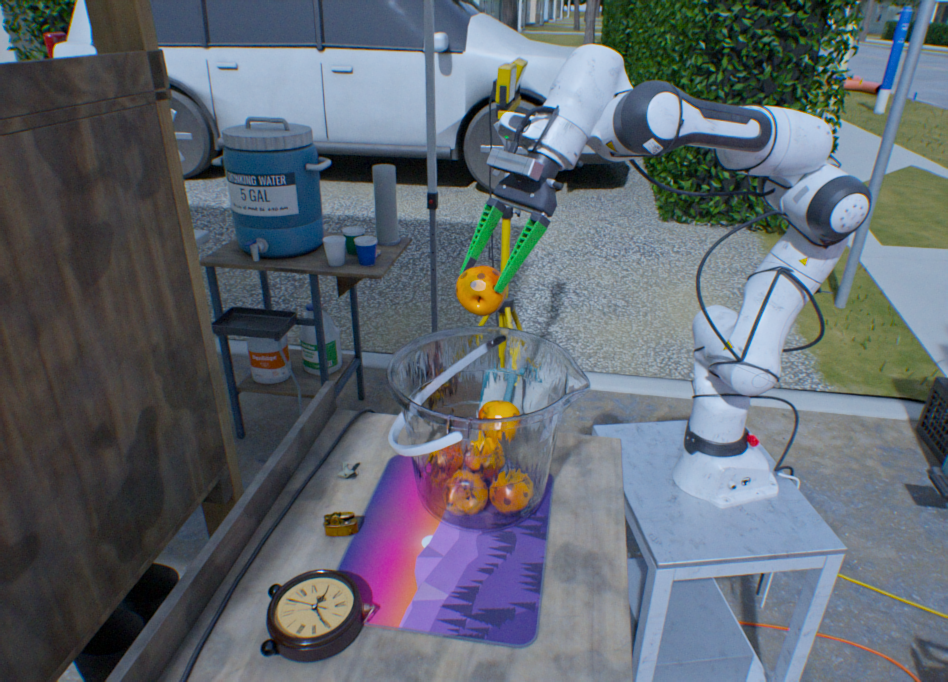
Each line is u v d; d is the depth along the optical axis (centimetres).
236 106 510.0
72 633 99.3
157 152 109.2
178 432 122.1
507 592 98.4
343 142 513.5
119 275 102.7
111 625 136.1
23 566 89.0
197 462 129.4
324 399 134.8
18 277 84.1
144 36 103.6
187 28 494.3
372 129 506.2
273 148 223.4
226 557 99.9
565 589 99.4
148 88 105.6
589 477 123.3
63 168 89.9
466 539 108.0
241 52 493.8
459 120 495.1
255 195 228.6
